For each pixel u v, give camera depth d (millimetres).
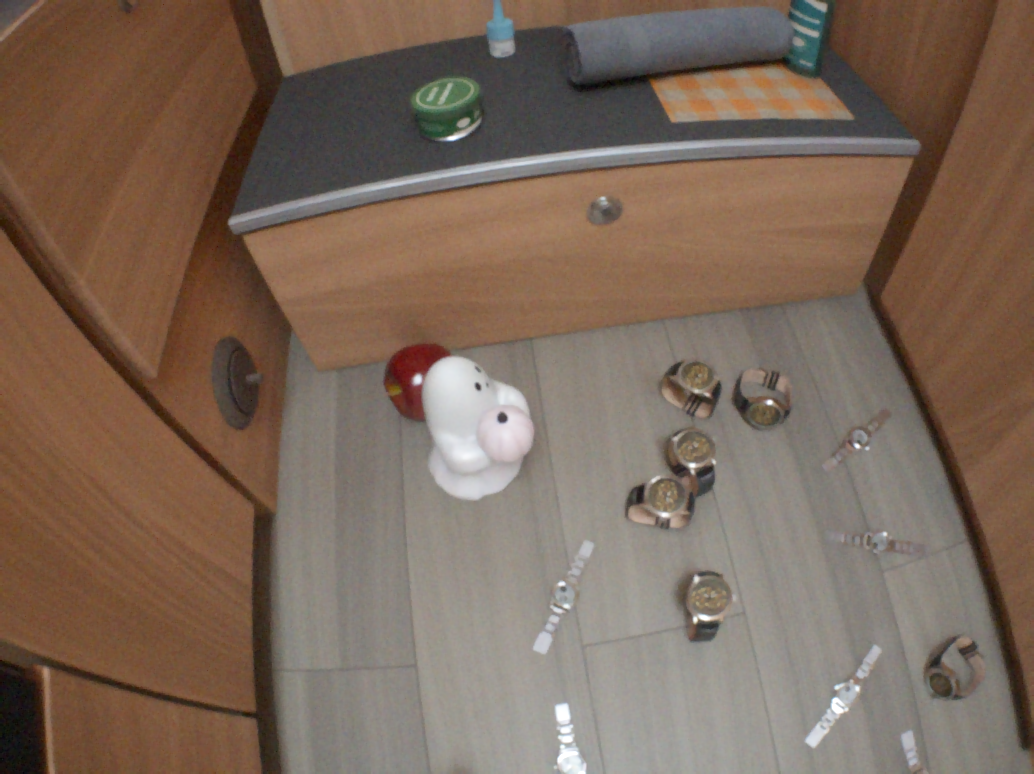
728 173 538
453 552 573
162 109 390
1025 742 403
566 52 542
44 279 276
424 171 498
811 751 446
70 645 224
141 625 300
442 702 492
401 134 533
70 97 262
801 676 488
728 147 506
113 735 230
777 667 495
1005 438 467
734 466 610
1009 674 451
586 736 472
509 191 523
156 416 376
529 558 568
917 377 647
